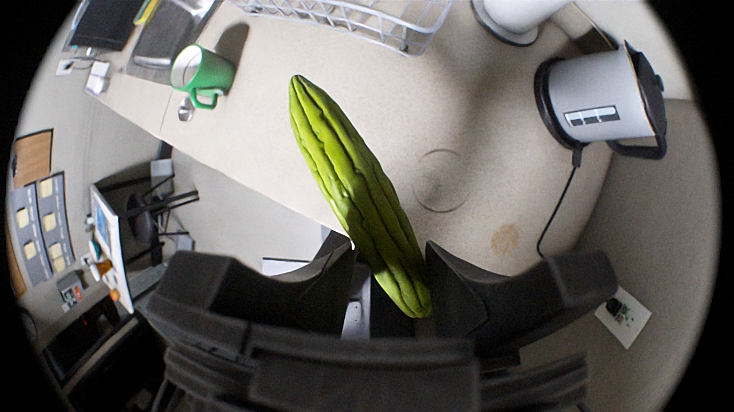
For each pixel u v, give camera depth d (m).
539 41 0.239
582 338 0.226
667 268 0.089
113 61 0.270
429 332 0.779
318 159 0.112
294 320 0.059
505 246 0.352
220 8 0.257
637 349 0.093
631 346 0.110
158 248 1.465
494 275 0.068
